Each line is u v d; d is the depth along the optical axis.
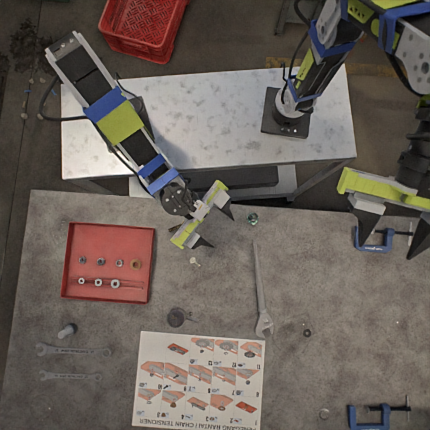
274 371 0.847
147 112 0.902
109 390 0.843
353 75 1.840
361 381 0.843
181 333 0.858
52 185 1.779
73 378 0.842
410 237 0.869
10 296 1.715
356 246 0.867
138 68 1.851
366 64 1.847
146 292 0.866
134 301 0.861
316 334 0.856
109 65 1.854
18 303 0.869
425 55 0.315
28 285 0.874
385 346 0.852
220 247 0.882
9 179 1.784
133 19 1.875
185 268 0.877
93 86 0.482
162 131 0.896
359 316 0.861
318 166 1.783
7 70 1.853
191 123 0.898
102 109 0.505
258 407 0.837
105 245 0.880
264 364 0.849
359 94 1.828
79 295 0.866
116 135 0.551
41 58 1.860
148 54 1.787
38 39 1.873
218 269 0.876
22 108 1.828
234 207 0.894
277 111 0.832
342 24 0.478
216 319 0.862
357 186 0.389
